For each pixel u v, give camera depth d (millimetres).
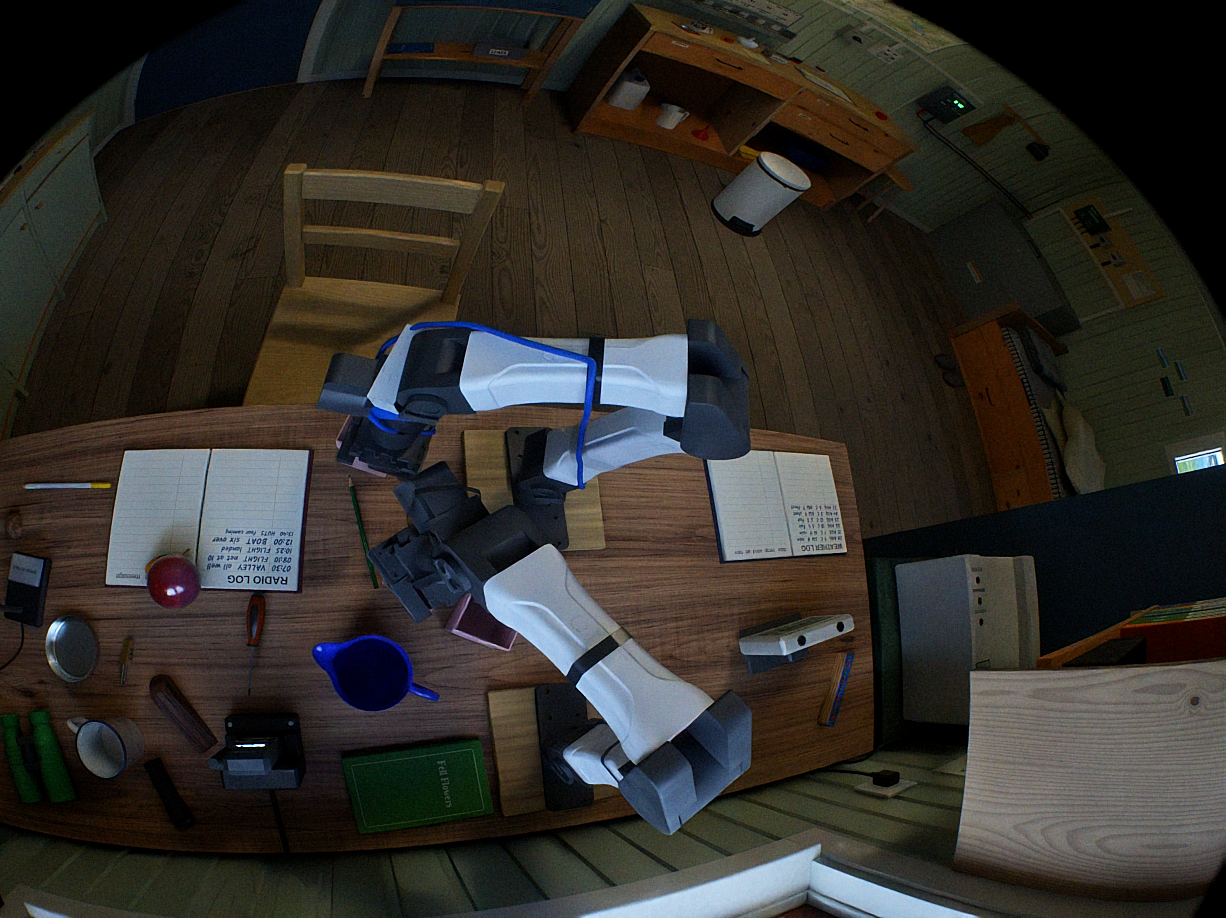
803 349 2089
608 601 867
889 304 2411
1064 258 2003
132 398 1252
